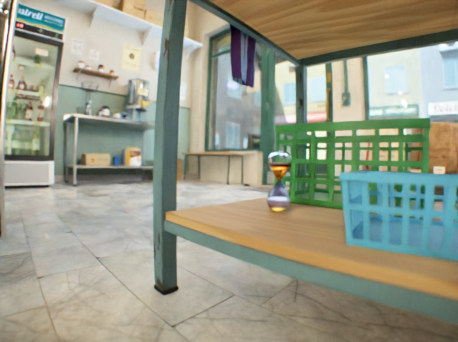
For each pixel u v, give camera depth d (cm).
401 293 21.7
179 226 47.5
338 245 31.3
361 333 37.6
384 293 22.9
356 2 44.6
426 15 44.7
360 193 41.1
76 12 269.3
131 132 343.8
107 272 59.6
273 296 53.0
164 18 52.3
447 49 915.6
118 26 314.8
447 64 936.3
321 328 40.1
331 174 60.3
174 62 51.6
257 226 41.6
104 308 43.4
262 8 50.7
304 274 29.6
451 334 34.4
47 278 51.4
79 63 270.6
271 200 55.3
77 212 124.7
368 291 24.1
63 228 93.4
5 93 61.0
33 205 131.3
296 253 30.5
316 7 48.4
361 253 27.9
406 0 41.2
